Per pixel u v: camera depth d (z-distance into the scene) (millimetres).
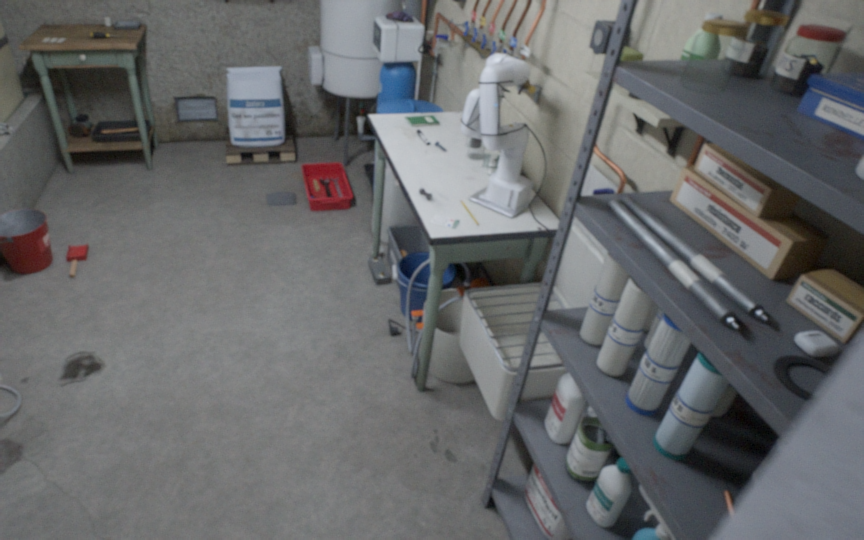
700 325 935
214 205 3548
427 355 2241
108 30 3604
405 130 2585
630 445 1147
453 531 1882
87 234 3232
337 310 2773
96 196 3585
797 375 849
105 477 1995
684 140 1396
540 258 2045
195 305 2764
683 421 1067
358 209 3574
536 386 1710
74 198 3555
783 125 859
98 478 1991
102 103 4029
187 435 2150
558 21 1921
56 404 2246
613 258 1251
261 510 1917
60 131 3639
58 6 3633
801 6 1075
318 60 3720
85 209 3452
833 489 142
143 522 1868
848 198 675
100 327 2614
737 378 857
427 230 1896
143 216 3412
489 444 2168
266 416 2236
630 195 1298
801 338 891
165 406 2258
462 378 2397
